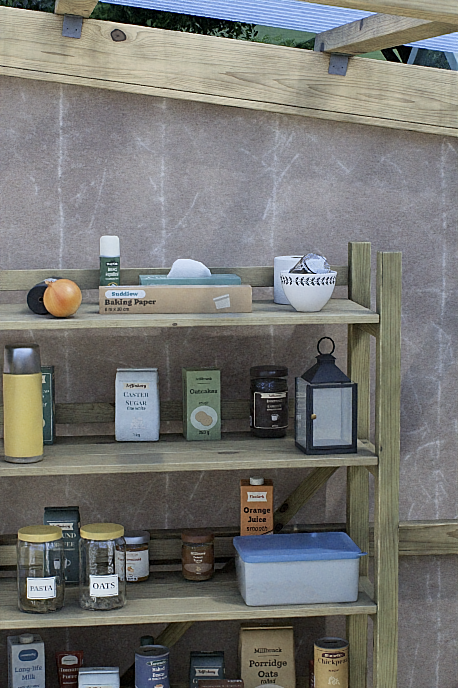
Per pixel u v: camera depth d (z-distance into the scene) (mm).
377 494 3367
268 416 3536
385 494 3357
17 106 3547
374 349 3725
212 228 3641
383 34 2964
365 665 3712
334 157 3653
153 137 3594
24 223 3582
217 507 3720
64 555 3537
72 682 3612
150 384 3497
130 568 3552
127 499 3692
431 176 3688
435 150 3681
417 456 3767
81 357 3636
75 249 3603
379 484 3353
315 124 3636
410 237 3702
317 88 3575
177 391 3675
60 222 3591
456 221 3711
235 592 3489
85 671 3517
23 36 3478
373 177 3671
